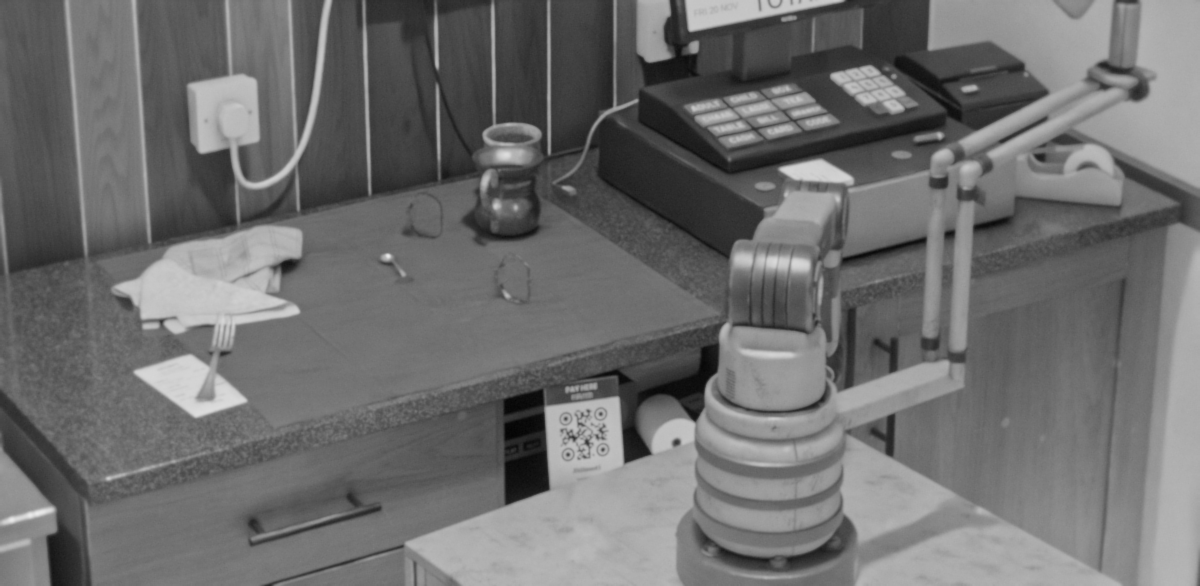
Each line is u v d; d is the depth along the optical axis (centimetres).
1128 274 395.7
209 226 386.7
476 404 342.5
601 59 410.7
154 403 336.6
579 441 371.2
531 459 380.3
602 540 327.6
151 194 380.4
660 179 386.8
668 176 384.8
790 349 305.8
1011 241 381.2
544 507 334.9
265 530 335.4
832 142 382.9
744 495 309.9
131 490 321.5
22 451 337.8
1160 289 400.0
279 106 385.9
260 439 328.3
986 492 397.2
